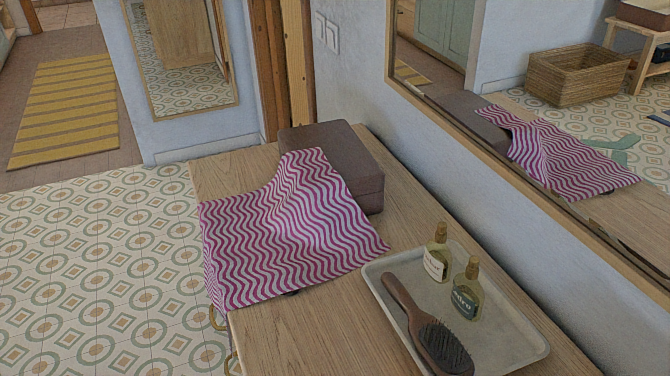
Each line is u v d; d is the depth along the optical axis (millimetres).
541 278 800
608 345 695
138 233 2427
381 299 796
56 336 1926
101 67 4303
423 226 972
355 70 1337
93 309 2033
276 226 972
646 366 640
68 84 4017
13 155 3090
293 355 738
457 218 1010
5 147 3192
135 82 2635
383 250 916
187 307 2024
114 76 4118
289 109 2724
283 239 953
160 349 1859
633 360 658
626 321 653
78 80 4081
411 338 753
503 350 730
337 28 1374
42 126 3411
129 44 2521
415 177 1149
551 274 774
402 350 738
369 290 839
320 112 1745
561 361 713
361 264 889
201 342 1878
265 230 977
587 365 706
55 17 5697
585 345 740
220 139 3011
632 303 636
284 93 2650
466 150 916
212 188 1107
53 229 2476
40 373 1791
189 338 1896
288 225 959
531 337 740
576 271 719
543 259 783
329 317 794
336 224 937
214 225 994
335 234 933
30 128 3388
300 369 718
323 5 1448
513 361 714
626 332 658
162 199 2655
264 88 2599
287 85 2640
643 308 622
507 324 768
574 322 751
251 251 928
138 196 2687
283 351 744
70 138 3254
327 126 1119
